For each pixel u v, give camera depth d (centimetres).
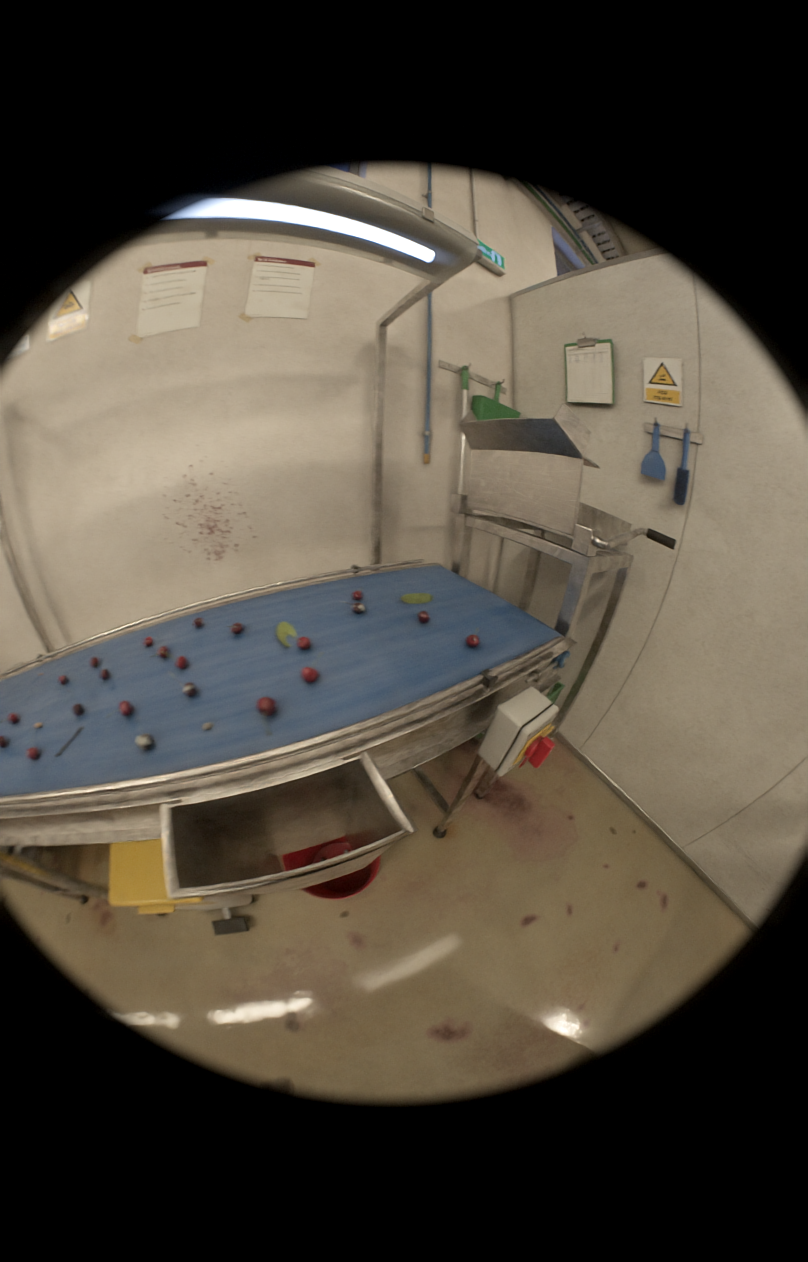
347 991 29.3
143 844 32.9
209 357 36.4
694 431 29.2
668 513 51.7
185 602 74.5
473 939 45.9
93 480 36.1
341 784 28.8
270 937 42.7
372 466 77.2
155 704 29.1
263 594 62.8
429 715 33.0
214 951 31.1
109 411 28.1
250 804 23.3
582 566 45.2
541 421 34.4
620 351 33.9
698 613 49.8
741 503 24.6
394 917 55.9
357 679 37.8
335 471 79.3
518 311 53.4
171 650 40.7
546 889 57.5
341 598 59.9
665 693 65.7
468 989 28.8
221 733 27.5
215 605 57.8
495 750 40.0
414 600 59.7
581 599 48.7
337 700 34.2
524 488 51.3
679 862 41.1
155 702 29.5
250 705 32.1
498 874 67.8
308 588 64.6
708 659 47.3
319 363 53.9
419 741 37.3
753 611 28.9
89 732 20.9
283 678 37.1
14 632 30.1
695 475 36.4
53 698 22.8
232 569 79.0
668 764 61.7
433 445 88.9
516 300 49.3
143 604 65.3
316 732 29.6
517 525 84.6
